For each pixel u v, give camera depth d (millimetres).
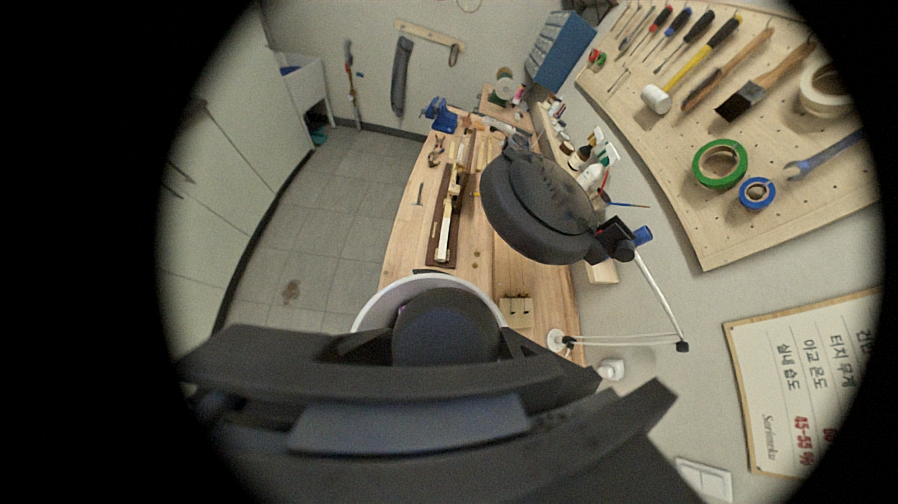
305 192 977
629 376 417
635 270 471
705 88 251
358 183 1250
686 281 339
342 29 663
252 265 632
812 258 132
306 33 573
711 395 233
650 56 390
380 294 238
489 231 687
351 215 1134
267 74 427
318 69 773
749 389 176
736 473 135
